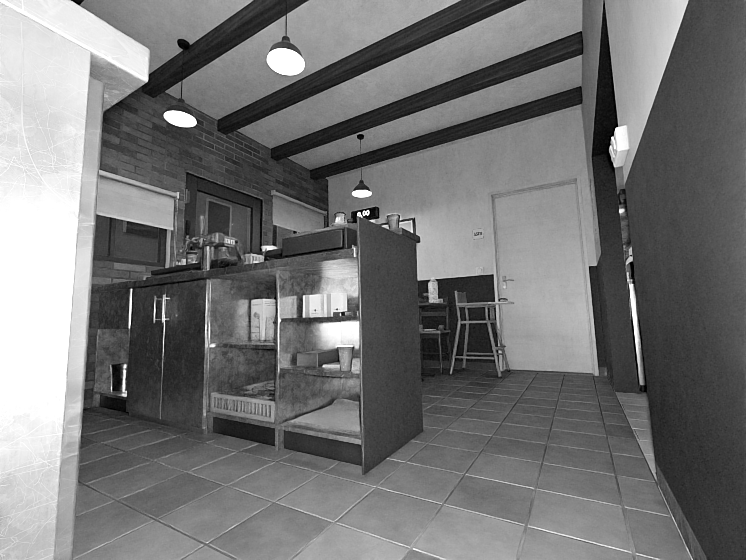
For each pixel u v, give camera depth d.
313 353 1.711
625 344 2.697
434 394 2.777
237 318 2.135
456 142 4.380
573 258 3.737
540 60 2.840
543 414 2.138
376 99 3.490
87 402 2.600
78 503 1.191
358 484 1.281
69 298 0.302
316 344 1.928
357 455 1.454
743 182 0.439
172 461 1.538
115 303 2.530
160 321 2.191
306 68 3.040
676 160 0.695
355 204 5.136
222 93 3.344
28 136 0.287
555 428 1.866
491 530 0.985
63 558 0.303
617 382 2.702
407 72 3.119
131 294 2.448
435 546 0.922
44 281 0.289
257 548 0.931
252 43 2.755
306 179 4.986
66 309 0.300
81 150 0.318
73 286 0.305
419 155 4.665
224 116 3.709
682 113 0.637
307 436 1.596
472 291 4.149
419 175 4.639
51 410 0.286
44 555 0.276
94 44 0.333
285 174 4.622
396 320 1.694
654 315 1.029
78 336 0.325
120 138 2.936
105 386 2.672
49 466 0.282
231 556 0.904
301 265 1.614
